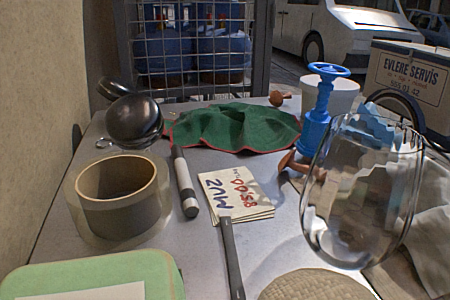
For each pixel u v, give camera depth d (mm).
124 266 138
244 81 935
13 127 243
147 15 755
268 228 259
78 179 243
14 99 248
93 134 442
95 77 644
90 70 596
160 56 748
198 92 829
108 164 281
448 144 1646
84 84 537
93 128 464
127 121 321
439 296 182
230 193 300
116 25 662
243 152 395
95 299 119
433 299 180
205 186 311
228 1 778
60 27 399
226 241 233
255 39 789
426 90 1546
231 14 805
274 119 468
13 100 246
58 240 233
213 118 427
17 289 118
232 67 848
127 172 295
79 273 132
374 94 1914
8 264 202
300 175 343
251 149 381
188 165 360
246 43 847
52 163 337
